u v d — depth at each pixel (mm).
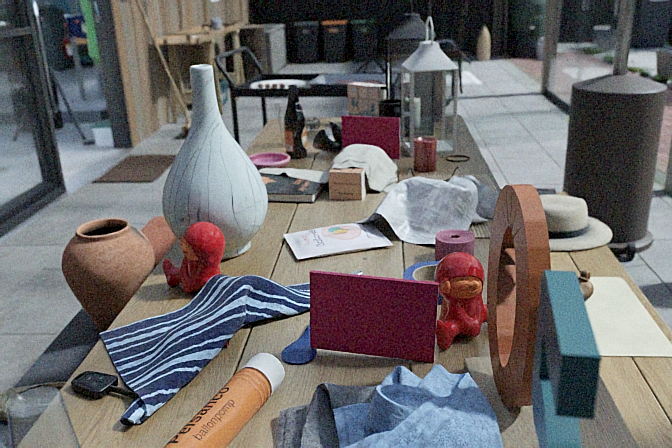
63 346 1540
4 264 3200
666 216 3469
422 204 1306
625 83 2865
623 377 1344
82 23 7235
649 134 2879
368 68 9212
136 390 817
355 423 695
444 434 648
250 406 757
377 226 1363
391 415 663
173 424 781
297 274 1159
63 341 1561
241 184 1172
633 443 721
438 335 895
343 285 872
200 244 1059
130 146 5307
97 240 1480
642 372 1359
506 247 740
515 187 683
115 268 1472
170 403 820
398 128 1812
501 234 736
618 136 2871
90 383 845
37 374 1433
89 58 10591
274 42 8684
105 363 912
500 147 4921
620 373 1357
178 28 6546
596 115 2888
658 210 3556
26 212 3769
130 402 825
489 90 7212
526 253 648
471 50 10158
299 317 1013
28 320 2656
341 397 742
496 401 770
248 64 7890
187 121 5629
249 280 1006
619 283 1731
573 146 3035
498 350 773
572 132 3032
